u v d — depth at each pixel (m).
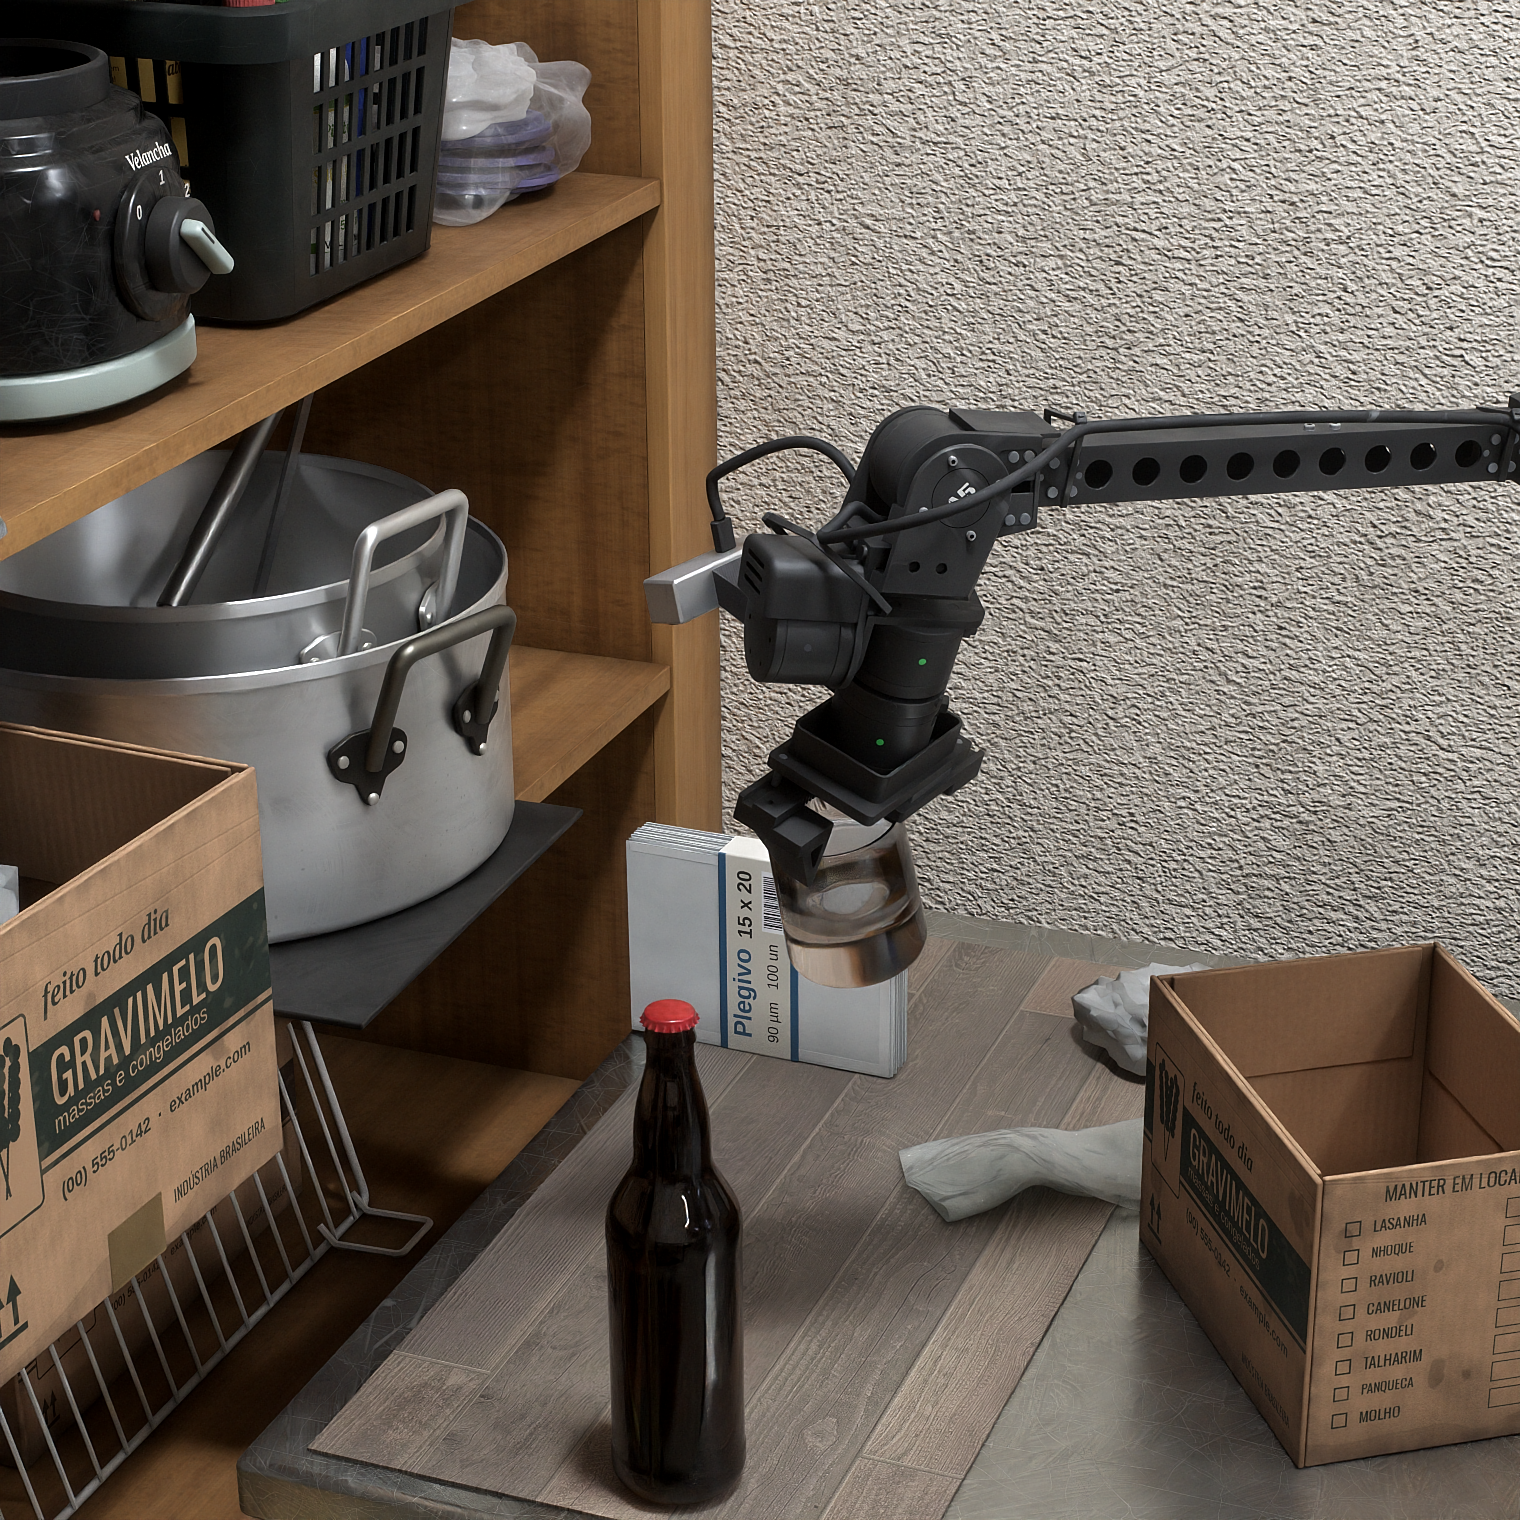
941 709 1.748
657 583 1.764
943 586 1.668
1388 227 2.268
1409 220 2.261
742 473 2.524
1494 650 2.353
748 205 2.440
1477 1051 1.949
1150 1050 1.974
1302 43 2.244
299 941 2.034
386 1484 1.793
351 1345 1.923
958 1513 1.764
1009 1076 2.225
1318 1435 1.794
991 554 2.471
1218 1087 1.863
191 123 1.905
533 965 2.648
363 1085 2.667
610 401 2.432
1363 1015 2.003
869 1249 2.015
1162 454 1.704
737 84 2.408
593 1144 2.141
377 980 1.982
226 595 2.305
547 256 2.185
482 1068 2.694
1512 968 2.439
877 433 1.701
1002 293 2.391
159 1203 1.687
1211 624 2.426
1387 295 2.286
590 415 2.443
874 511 1.718
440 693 2.043
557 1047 2.669
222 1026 1.719
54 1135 1.589
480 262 2.118
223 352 1.916
